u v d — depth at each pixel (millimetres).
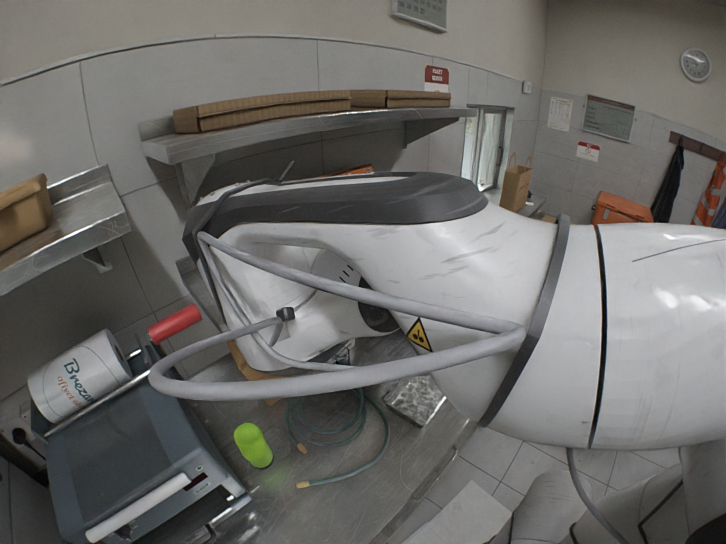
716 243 72
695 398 63
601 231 107
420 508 1239
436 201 125
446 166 1465
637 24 1408
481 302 112
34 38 237
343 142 931
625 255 91
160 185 574
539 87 2205
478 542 510
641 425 77
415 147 1220
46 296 431
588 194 2410
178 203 623
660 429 73
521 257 111
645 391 75
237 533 489
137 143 499
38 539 251
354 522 535
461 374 122
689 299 69
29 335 408
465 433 1394
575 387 90
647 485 167
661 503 130
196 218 213
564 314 95
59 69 306
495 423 122
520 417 108
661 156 1789
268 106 488
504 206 1823
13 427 355
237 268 222
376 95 703
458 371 123
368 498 583
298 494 585
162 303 671
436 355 85
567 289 98
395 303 111
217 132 404
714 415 59
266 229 184
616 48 1648
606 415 84
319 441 697
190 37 475
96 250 459
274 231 180
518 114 2004
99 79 379
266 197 181
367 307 240
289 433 710
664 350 71
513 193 1743
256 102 468
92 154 432
